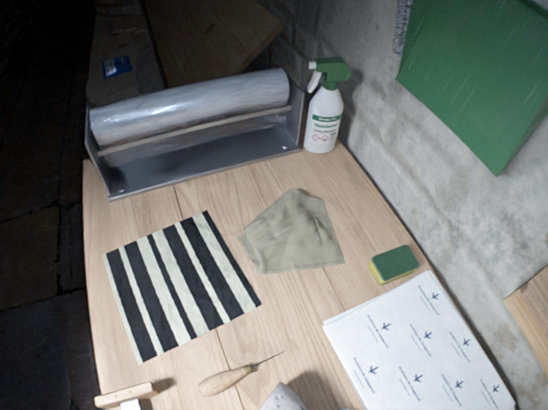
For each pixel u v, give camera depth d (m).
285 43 1.069
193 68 1.273
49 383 1.165
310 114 0.739
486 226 0.497
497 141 0.346
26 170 1.964
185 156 0.790
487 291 0.519
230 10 1.223
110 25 1.803
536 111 0.268
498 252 0.480
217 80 0.697
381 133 0.726
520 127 0.316
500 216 0.463
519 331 0.452
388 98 0.665
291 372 0.501
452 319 0.534
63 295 1.435
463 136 0.392
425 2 0.382
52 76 2.780
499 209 0.462
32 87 2.672
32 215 1.729
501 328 0.495
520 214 0.422
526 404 0.436
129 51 1.329
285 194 0.703
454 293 0.609
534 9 0.258
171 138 0.832
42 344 1.272
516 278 0.449
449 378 0.467
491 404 0.429
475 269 0.540
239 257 0.635
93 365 1.241
